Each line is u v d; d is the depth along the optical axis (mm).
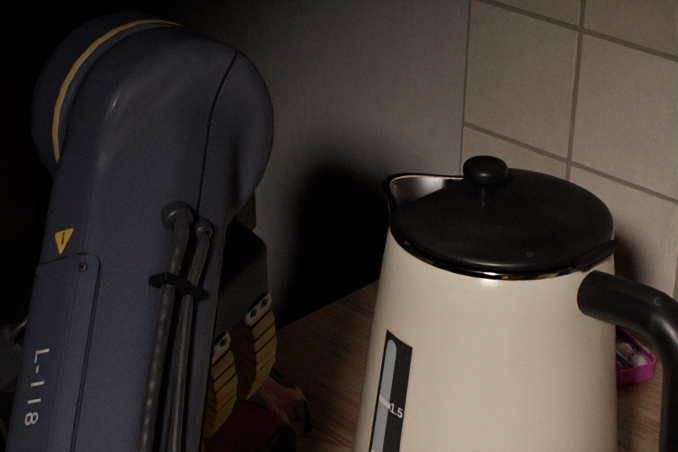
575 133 1185
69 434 614
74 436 615
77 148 668
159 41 668
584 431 861
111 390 622
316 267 1453
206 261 662
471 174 852
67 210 660
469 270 814
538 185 879
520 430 842
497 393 834
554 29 1168
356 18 1318
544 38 1177
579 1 1145
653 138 1138
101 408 619
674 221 1148
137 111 660
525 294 816
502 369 829
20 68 1574
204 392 657
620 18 1125
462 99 1266
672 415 809
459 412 842
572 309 828
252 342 827
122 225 647
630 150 1155
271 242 1486
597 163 1180
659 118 1129
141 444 611
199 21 1457
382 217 1372
